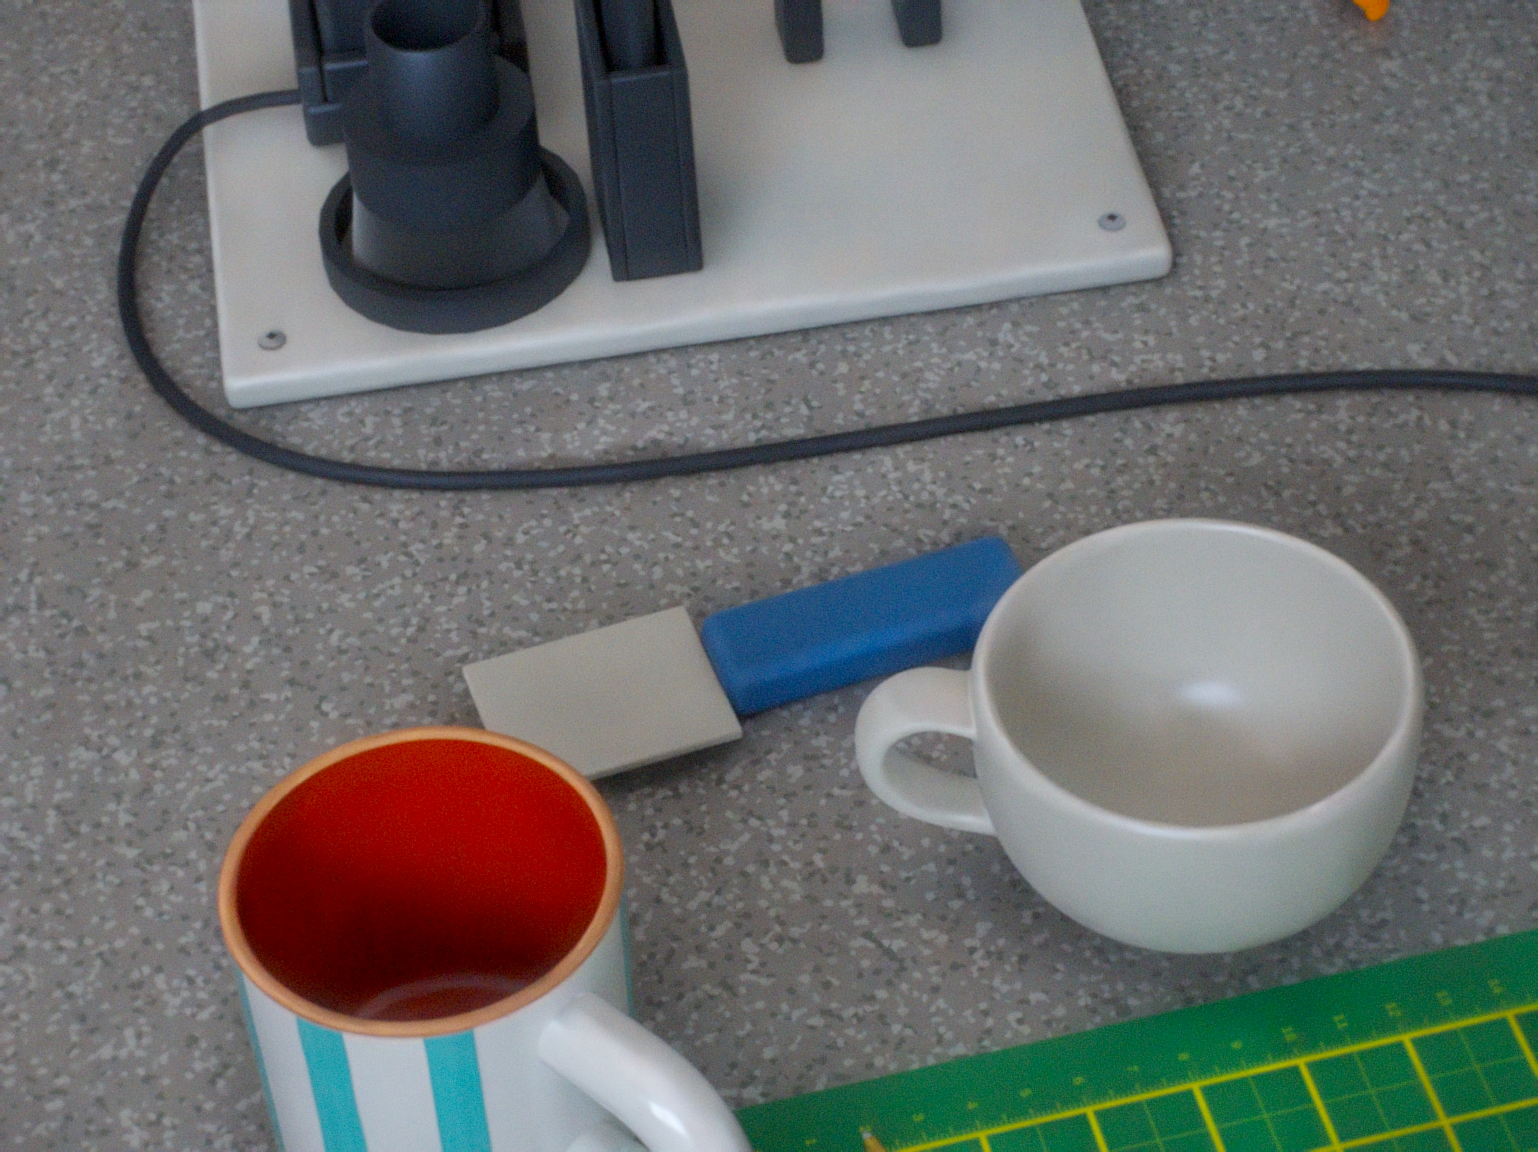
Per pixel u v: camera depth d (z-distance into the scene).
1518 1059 0.862
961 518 1.004
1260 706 0.925
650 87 1.018
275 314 1.061
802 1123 0.860
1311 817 0.837
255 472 1.032
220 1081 0.881
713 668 0.957
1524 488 1.001
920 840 0.923
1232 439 1.021
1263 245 1.078
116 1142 0.870
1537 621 0.965
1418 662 0.869
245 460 1.036
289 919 0.848
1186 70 1.139
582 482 1.019
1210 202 1.094
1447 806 0.922
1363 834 0.851
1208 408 1.030
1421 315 1.053
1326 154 1.107
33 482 1.034
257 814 0.825
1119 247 1.062
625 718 0.946
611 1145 0.824
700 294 1.057
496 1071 0.794
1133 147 1.097
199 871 0.928
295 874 0.845
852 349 1.055
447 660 0.976
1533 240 1.074
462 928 0.882
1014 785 0.855
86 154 1.138
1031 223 1.072
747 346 1.059
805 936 0.903
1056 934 0.899
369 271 1.062
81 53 1.176
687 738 0.939
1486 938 0.891
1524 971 0.881
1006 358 1.049
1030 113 1.108
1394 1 1.159
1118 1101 0.860
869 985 0.891
